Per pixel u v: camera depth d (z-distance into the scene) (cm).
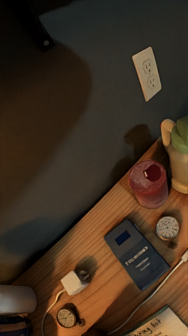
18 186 23.3
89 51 19.4
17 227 26.8
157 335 14.1
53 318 22.0
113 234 27.7
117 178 39.2
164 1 19.6
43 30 13.7
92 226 32.5
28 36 13.4
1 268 28.5
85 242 30.9
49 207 29.7
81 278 24.4
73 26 15.7
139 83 28.4
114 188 36.0
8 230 25.6
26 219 27.4
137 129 35.0
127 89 27.5
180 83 37.2
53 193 28.7
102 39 19.2
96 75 22.3
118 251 25.3
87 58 19.8
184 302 16.3
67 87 20.6
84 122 25.6
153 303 18.4
